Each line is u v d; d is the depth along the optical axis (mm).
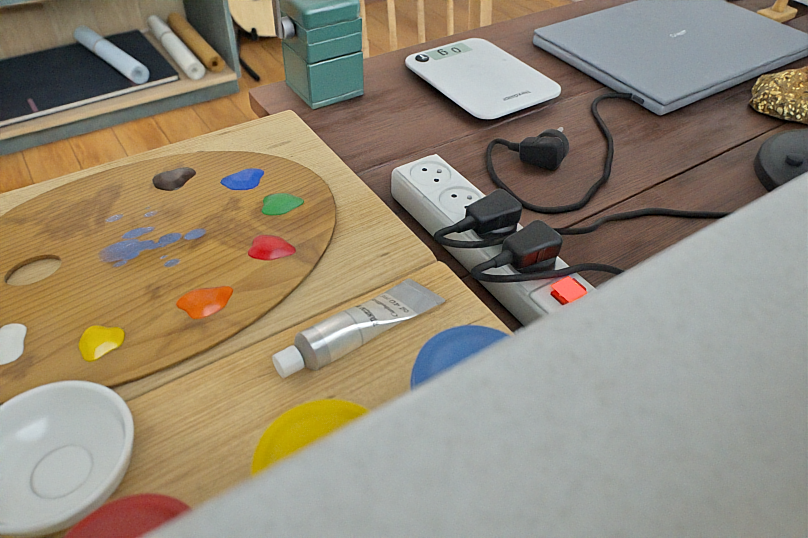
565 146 619
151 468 316
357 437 155
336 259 430
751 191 619
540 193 606
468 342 312
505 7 2826
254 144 528
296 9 637
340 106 713
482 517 141
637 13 876
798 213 226
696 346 179
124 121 2029
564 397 165
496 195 491
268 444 267
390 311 375
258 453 264
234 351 372
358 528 139
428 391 166
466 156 648
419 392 166
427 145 660
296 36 664
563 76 782
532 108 723
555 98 741
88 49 2142
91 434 319
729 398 167
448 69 747
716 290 196
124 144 1945
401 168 564
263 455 263
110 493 287
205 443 327
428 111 710
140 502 247
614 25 843
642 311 189
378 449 153
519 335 181
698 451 155
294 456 152
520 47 838
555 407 163
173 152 516
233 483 311
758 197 612
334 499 143
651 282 198
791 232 218
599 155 657
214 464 318
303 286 410
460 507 143
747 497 147
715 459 154
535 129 690
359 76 711
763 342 181
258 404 345
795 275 202
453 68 749
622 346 179
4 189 1765
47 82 1971
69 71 2026
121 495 305
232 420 337
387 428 157
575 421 160
